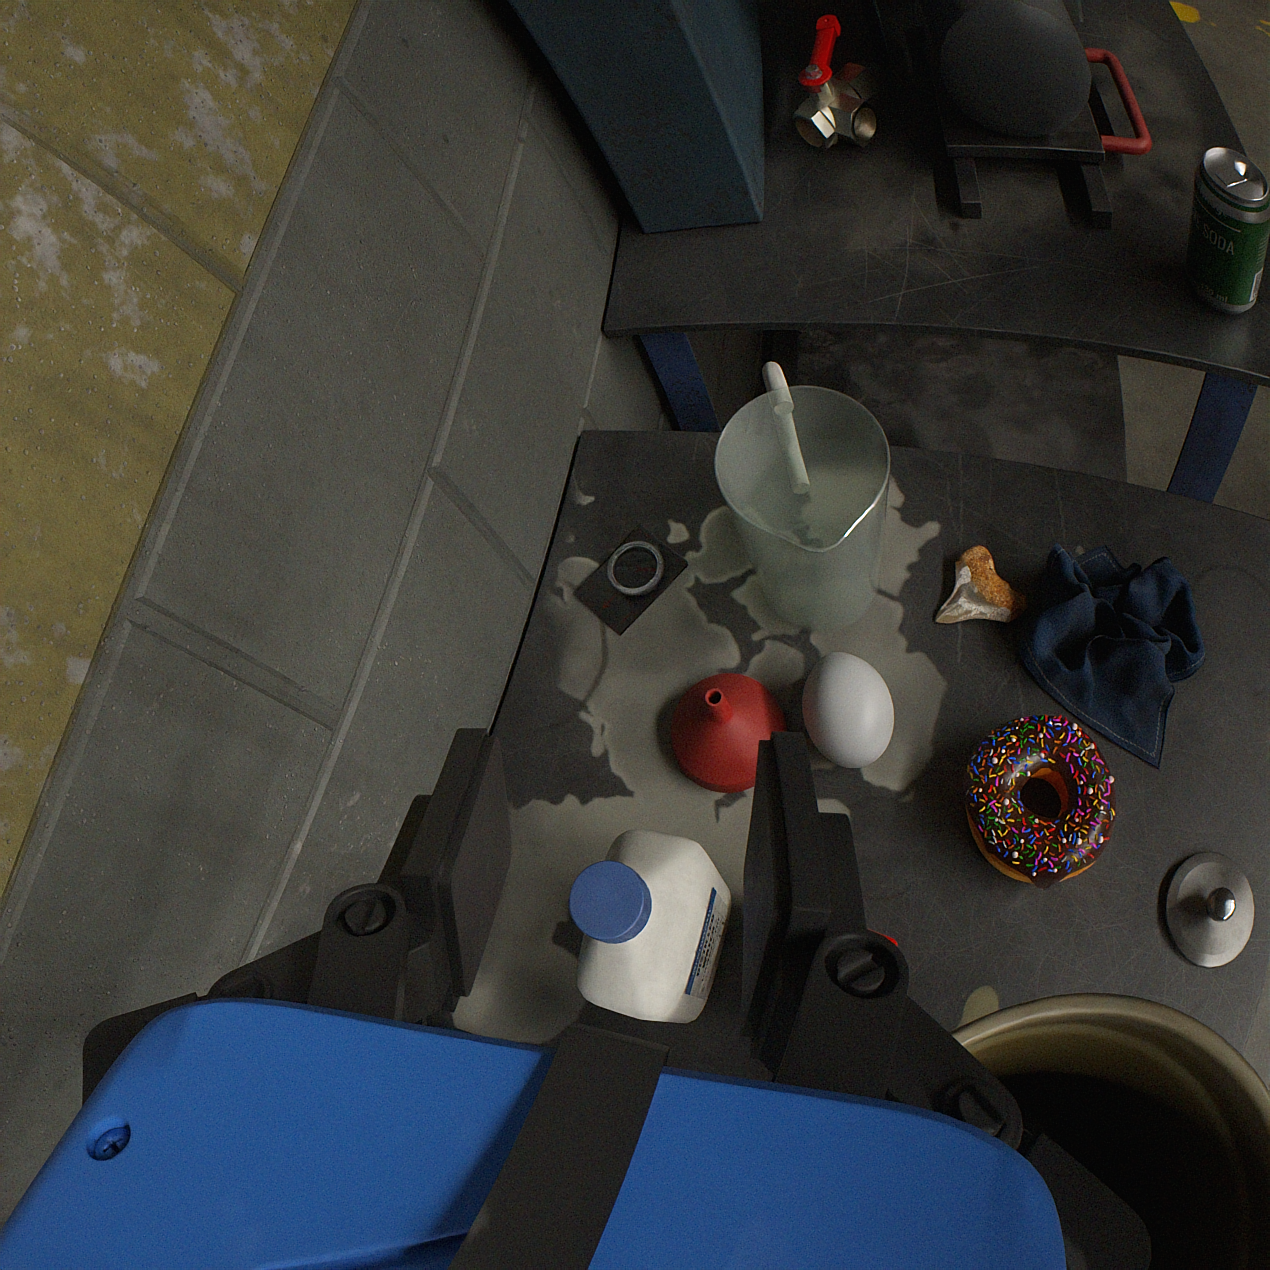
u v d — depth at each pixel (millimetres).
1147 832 178
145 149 306
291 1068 73
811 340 760
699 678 458
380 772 534
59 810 401
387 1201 56
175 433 369
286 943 535
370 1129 63
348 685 490
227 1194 64
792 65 351
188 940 481
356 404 424
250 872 492
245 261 354
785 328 409
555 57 377
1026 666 256
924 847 307
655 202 466
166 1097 77
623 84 366
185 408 367
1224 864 127
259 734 459
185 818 448
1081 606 203
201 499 388
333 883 543
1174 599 153
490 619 560
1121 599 188
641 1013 334
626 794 493
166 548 386
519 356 497
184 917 472
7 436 325
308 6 313
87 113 285
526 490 544
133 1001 472
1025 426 482
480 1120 58
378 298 409
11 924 409
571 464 578
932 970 289
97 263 317
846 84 285
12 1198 474
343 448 429
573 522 564
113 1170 73
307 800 506
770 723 393
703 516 466
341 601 464
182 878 461
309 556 439
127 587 386
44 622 365
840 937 62
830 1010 57
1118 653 186
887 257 318
